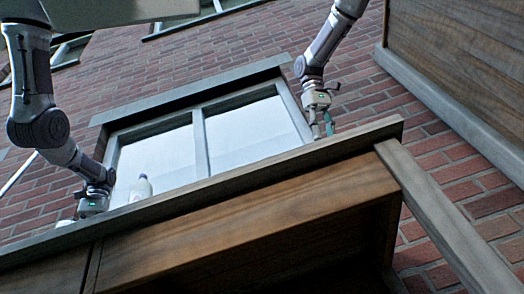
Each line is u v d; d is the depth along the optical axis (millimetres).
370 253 861
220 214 524
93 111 2012
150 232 531
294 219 483
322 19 2221
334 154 548
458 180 1036
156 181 2579
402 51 1425
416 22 1250
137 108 1899
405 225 966
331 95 1542
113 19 574
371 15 2085
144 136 1993
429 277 843
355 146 547
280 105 1894
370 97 1460
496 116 1003
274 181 549
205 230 507
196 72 2075
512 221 900
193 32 2639
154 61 2379
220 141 1775
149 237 523
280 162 528
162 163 1753
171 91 1956
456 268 394
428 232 440
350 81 1590
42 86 657
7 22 613
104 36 3153
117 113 1912
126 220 534
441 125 1230
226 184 533
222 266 730
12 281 521
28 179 1624
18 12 609
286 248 745
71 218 1336
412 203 461
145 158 1823
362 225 759
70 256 531
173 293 741
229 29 2498
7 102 2469
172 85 2019
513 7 821
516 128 942
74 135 1845
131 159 1848
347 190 499
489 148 1037
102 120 1892
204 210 538
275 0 2744
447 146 1149
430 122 1256
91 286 480
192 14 602
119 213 526
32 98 640
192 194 529
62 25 561
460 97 1152
